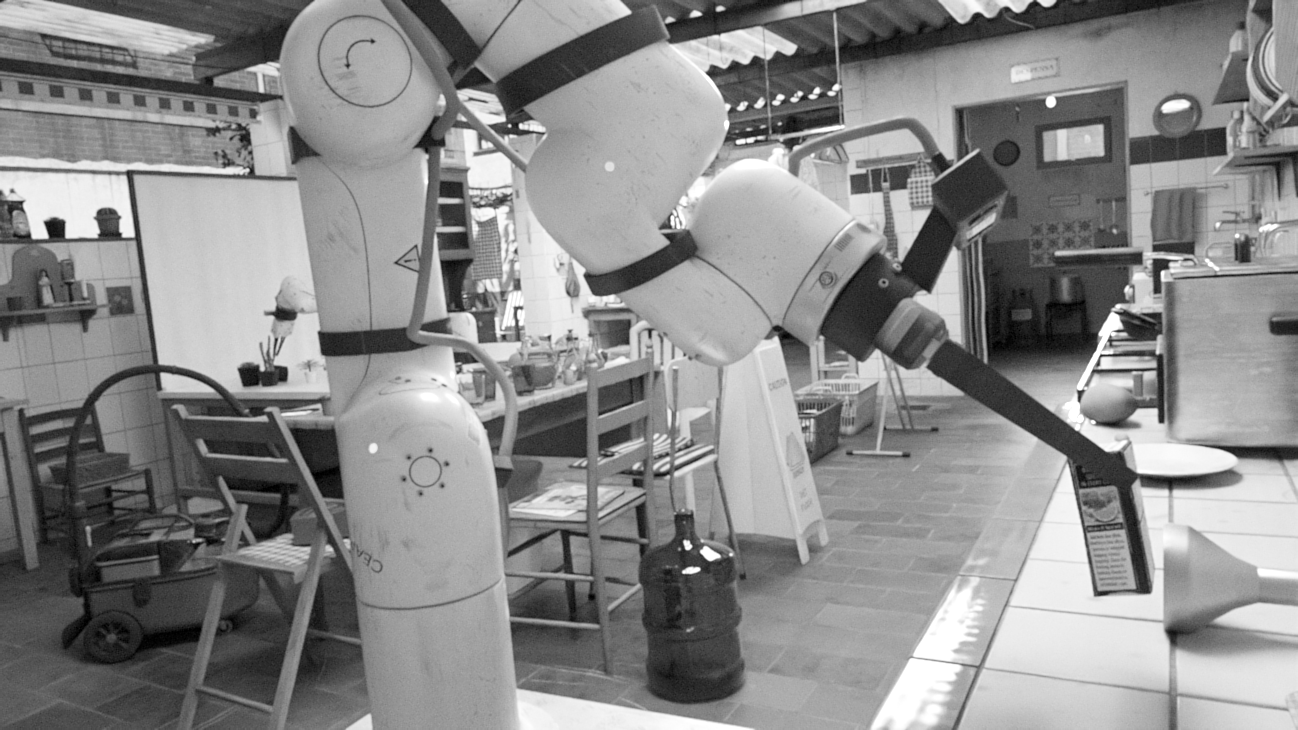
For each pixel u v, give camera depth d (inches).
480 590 18.69
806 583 122.41
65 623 129.28
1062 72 234.18
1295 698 18.18
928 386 262.10
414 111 17.56
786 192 20.42
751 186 20.52
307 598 89.57
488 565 18.89
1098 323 358.82
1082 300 354.68
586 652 106.06
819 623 108.91
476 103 302.97
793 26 239.20
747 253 20.18
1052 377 276.92
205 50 216.82
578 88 18.64
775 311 20.73
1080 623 22.86
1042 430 17.46
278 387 163.55
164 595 114.61
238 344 189.85
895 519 147.51
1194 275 36.97
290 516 181.37
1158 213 225.39
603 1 18.67
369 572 18.21
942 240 19.95
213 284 184.94
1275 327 35.05
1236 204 219.48
